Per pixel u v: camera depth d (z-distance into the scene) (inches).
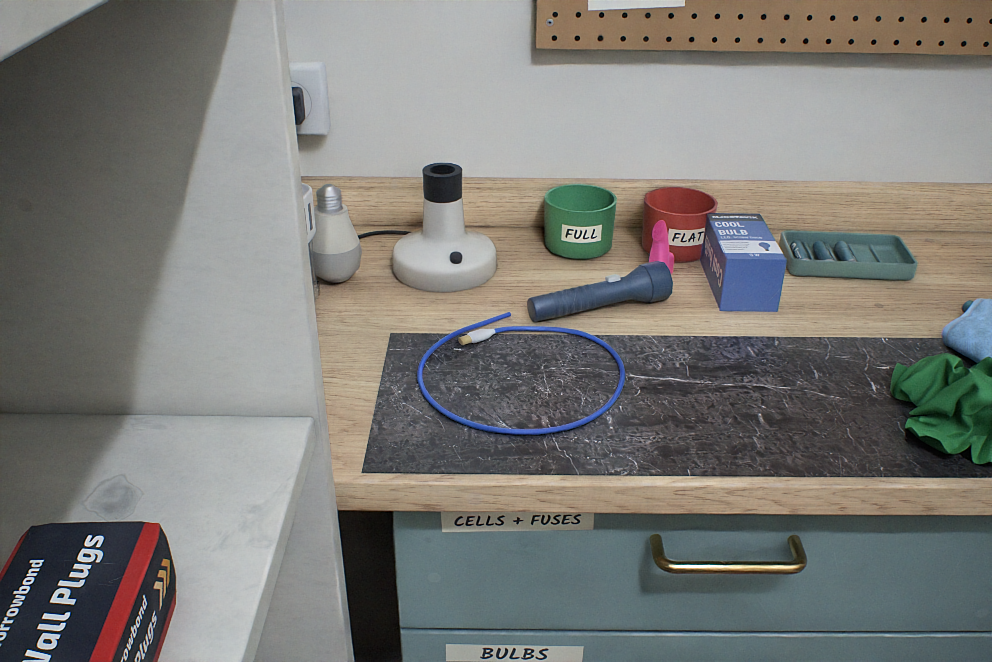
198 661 18.13
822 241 42.42
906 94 42.34
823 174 44.38
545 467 29.42
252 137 21.22
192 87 20.63
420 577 32.60
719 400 32.63
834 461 29.72
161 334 23.95
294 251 22.69
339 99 42.78
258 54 20.25
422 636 34.15
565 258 42.33
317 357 24.80
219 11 19.78
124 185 21.85
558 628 33.85
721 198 44.34
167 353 24.24
